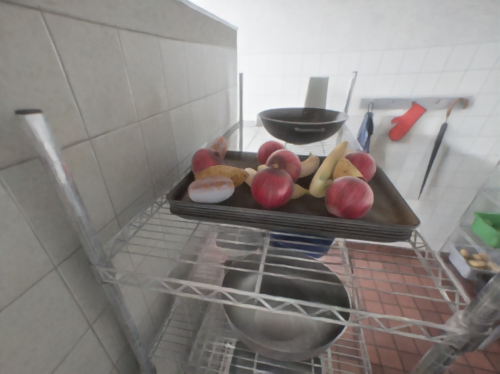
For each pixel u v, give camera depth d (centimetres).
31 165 32.1
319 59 201.3
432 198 243.6
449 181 231.9
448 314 224.9
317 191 44.3
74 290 41.2
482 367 187.9
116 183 48.1
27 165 31.7
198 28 76.6
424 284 254.1
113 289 43.5
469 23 175.2
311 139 85.6
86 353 45.7
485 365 189.1
